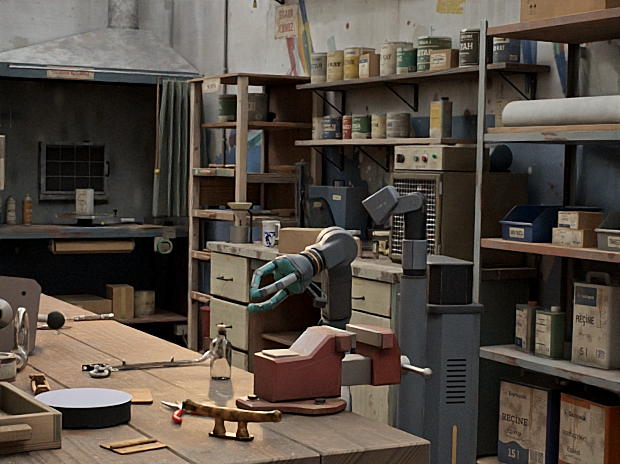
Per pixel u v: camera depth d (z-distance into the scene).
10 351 2.226
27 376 2.177
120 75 7.534
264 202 6.984
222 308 5.924
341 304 2.705
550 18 4.042
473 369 2.387
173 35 8.402
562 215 4.133
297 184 6.644
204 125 6.711
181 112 7.693
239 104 6.182
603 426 3.949
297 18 6.711
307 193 6.541
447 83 5.426
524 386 4.332
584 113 3.924
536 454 4.286
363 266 4.733
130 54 7.699
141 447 1.634
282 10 6.880
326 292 2.688
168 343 2.607
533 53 4.877
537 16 4.208
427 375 1.961
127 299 7.756
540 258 4.857
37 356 2.401
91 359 2.378
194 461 1.577
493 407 4.779
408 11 5.705
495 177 4.722
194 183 6.764
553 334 4.203
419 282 2.276
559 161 4.744
